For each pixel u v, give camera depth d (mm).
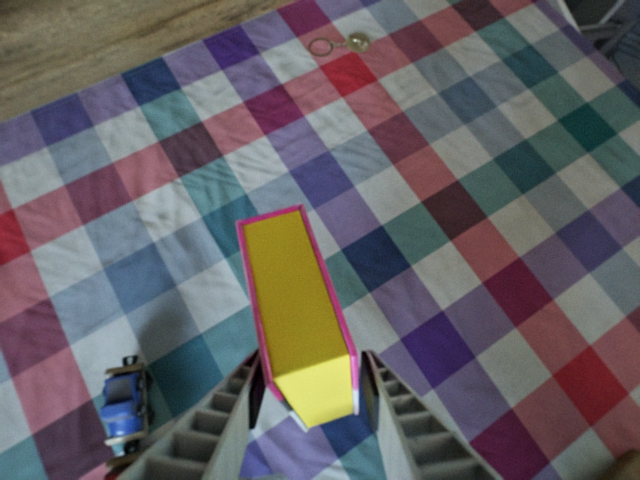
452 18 503
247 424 107
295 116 439
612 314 384
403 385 110
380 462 329
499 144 443
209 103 438
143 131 422
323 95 451
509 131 449
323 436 333
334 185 413
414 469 72
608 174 438
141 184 401
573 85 477
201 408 94
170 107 434
